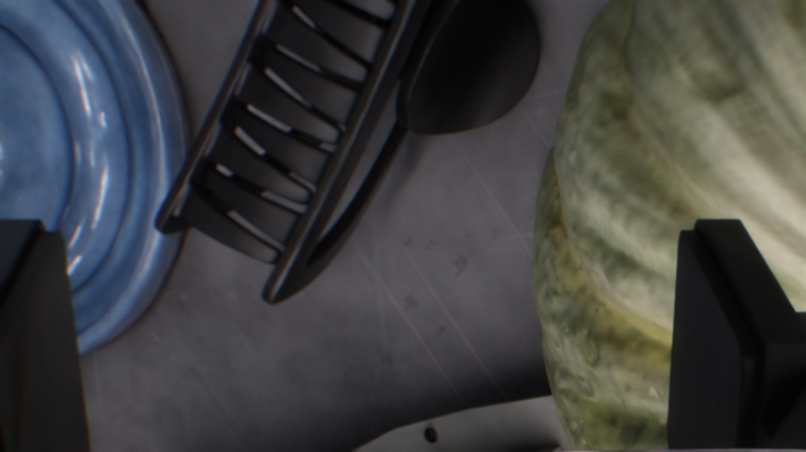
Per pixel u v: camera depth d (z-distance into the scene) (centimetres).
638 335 24.7
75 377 17.9
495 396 37.5
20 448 15.2
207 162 31.6
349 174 31.2
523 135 35.6
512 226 36.2
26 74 36.3
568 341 25.9
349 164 30.9
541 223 27.2
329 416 38.9
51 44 36.8
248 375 39.2
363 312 37.9
